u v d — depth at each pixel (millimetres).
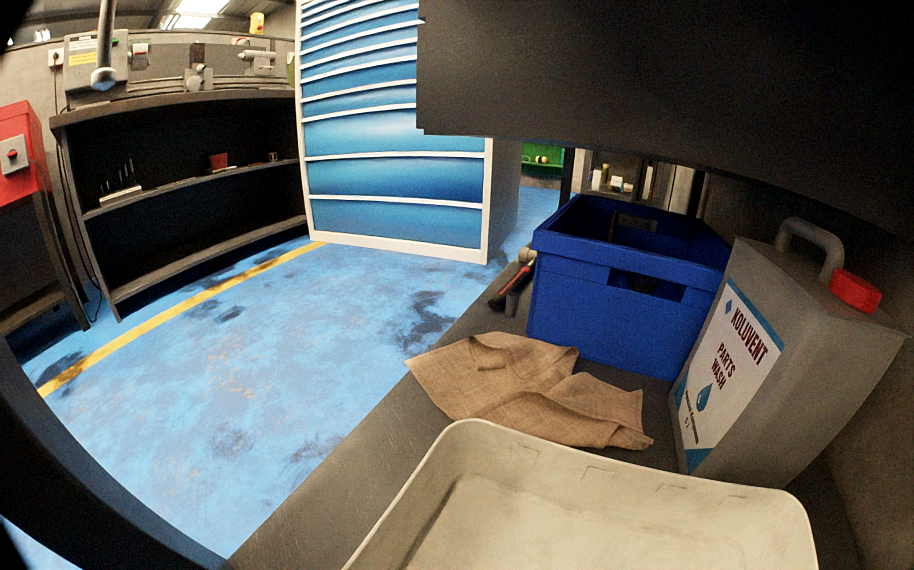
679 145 212
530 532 227
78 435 298
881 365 99
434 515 241
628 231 719
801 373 137
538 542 217
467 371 436
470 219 1208
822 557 114
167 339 677
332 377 642
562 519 237
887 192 113
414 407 372
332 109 1159
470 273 1175
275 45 1491
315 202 1420
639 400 363
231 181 1403
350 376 651
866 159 118
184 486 329
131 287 764
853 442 193
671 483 187
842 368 119
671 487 186
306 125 1234
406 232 1330
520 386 392
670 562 178
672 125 207
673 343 383
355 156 1215
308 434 496
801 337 139
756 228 655
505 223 1492
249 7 3210
